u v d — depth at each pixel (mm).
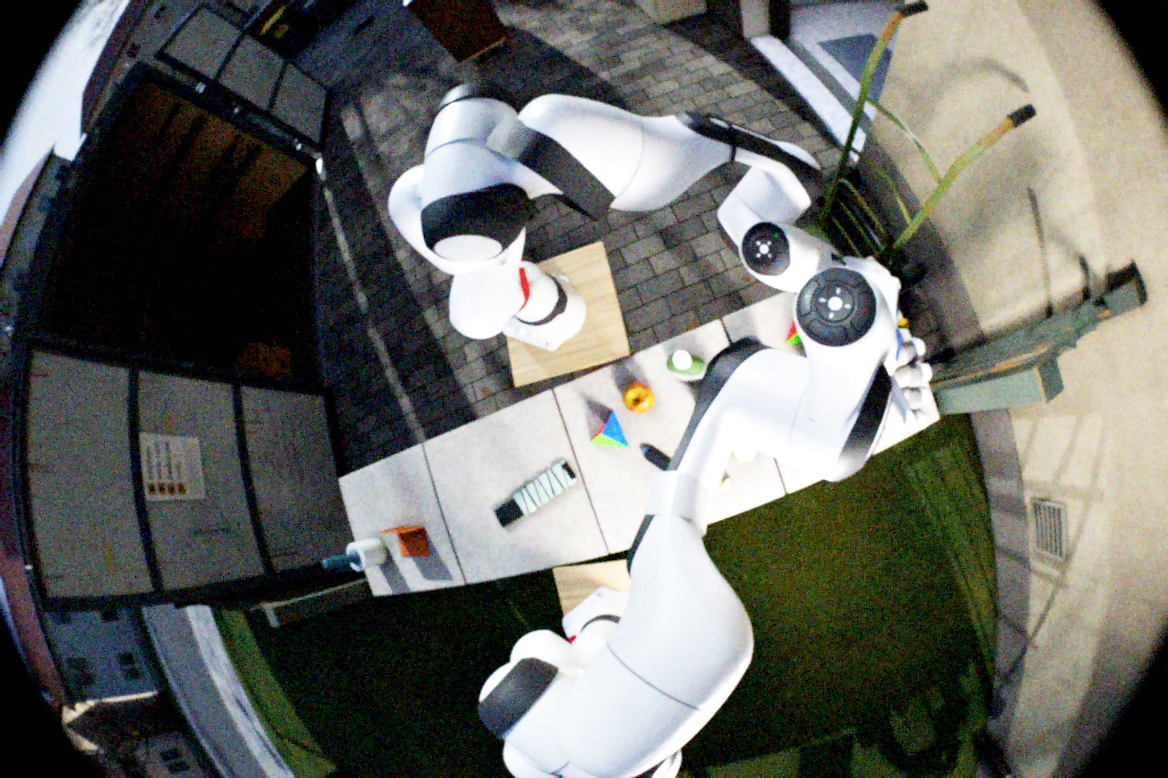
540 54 2259
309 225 2779
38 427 432
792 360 355
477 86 375
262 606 1004
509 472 1057
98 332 2081
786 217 511
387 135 2613
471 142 364
